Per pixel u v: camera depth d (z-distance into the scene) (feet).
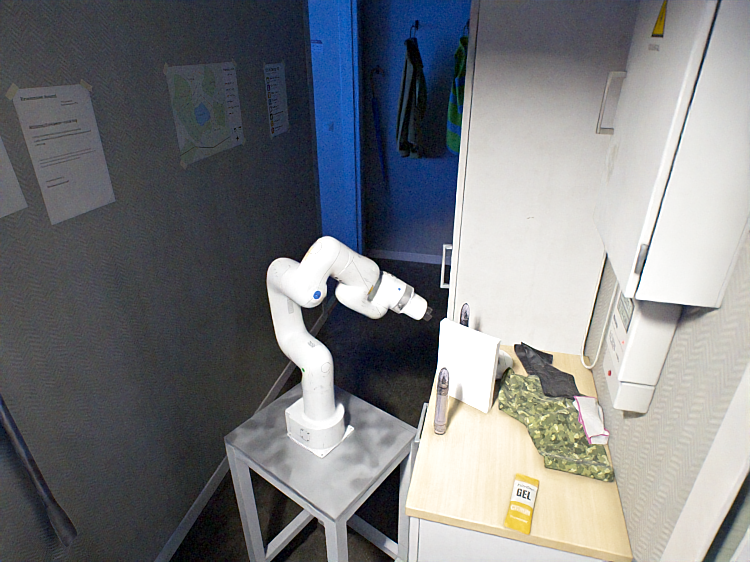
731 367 1.896
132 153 4.449
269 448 4.050
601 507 2.967
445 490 3.089
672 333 2.477
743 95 1.689
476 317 4.617
